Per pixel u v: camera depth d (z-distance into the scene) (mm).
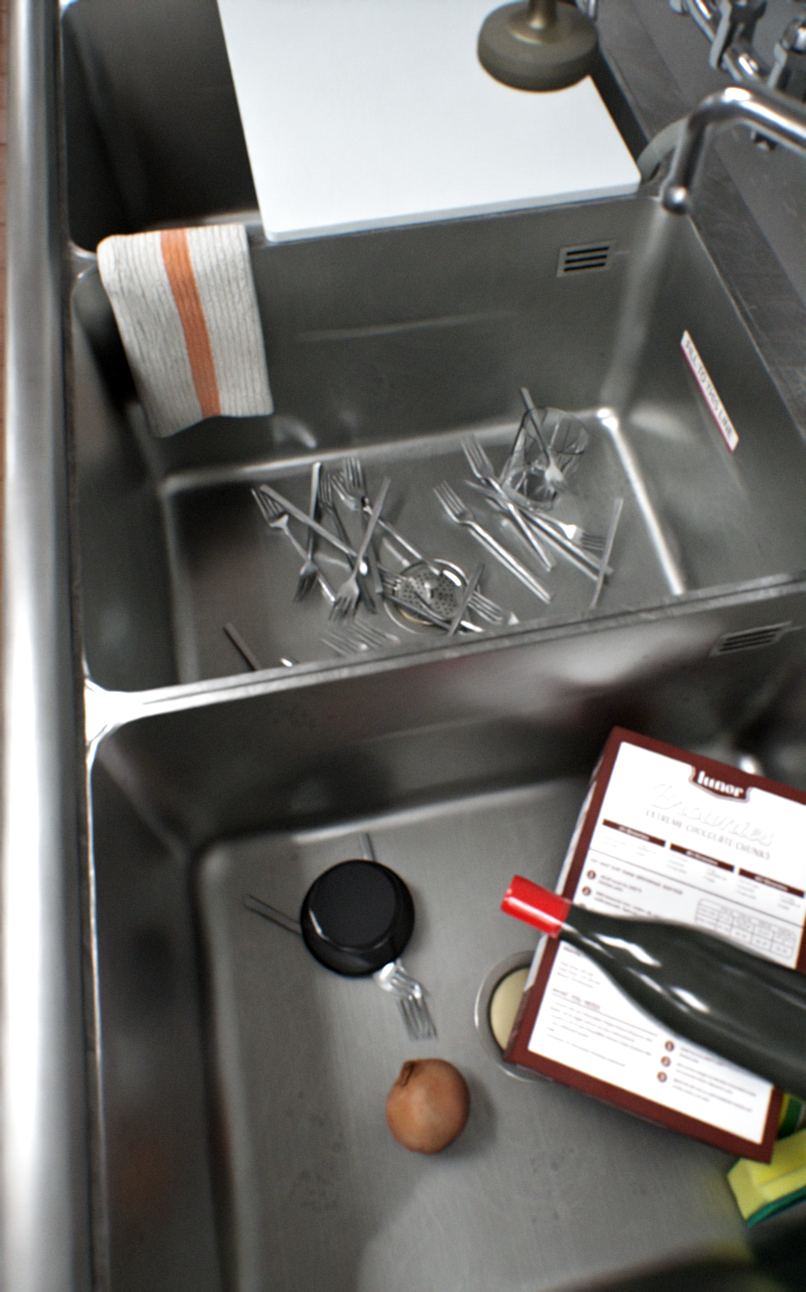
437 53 974
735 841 719
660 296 965
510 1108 782
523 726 791
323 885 811
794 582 679
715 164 912
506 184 872
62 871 540
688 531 1007
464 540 1063
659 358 999
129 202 1241
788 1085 592
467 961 839
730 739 932
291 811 854
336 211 848
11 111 879
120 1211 500
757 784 740
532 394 1101
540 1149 768
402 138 903
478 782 895
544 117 923
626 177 880
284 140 898
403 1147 738
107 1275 468
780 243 838
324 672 635
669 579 1037
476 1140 770
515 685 708
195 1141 690
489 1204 747
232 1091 779
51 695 589
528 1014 664
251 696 626
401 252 880
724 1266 718
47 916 521
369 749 759
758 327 804
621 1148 769
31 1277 438
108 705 620
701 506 962
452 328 980
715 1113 636
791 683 814
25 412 696
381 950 842
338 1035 806
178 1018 708
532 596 1028
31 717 577
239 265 840
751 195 872
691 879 706
